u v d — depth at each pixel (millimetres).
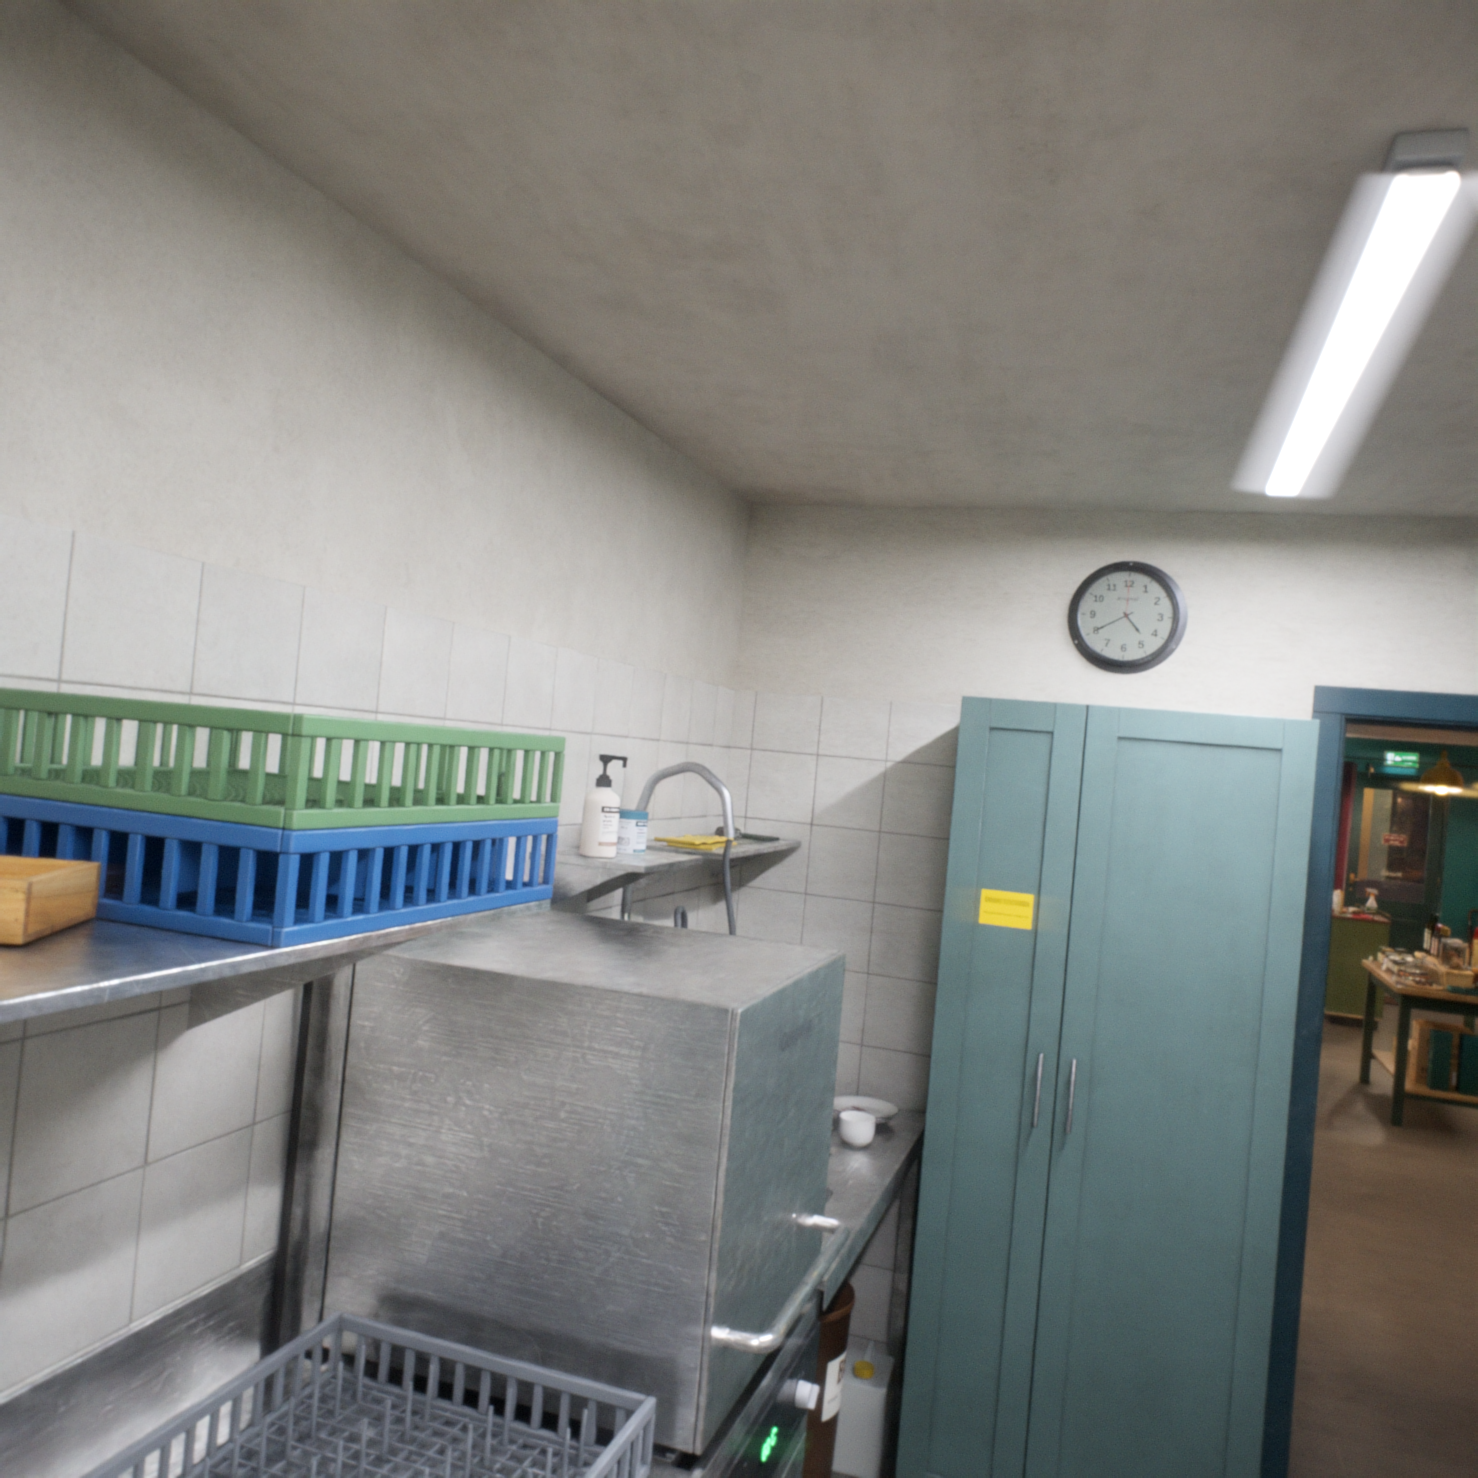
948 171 1527
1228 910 2748
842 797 3533
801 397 2539
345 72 1418
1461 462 2587
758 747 3621
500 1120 1749
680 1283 1652
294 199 1699
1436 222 1420
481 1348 1742
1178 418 2455
